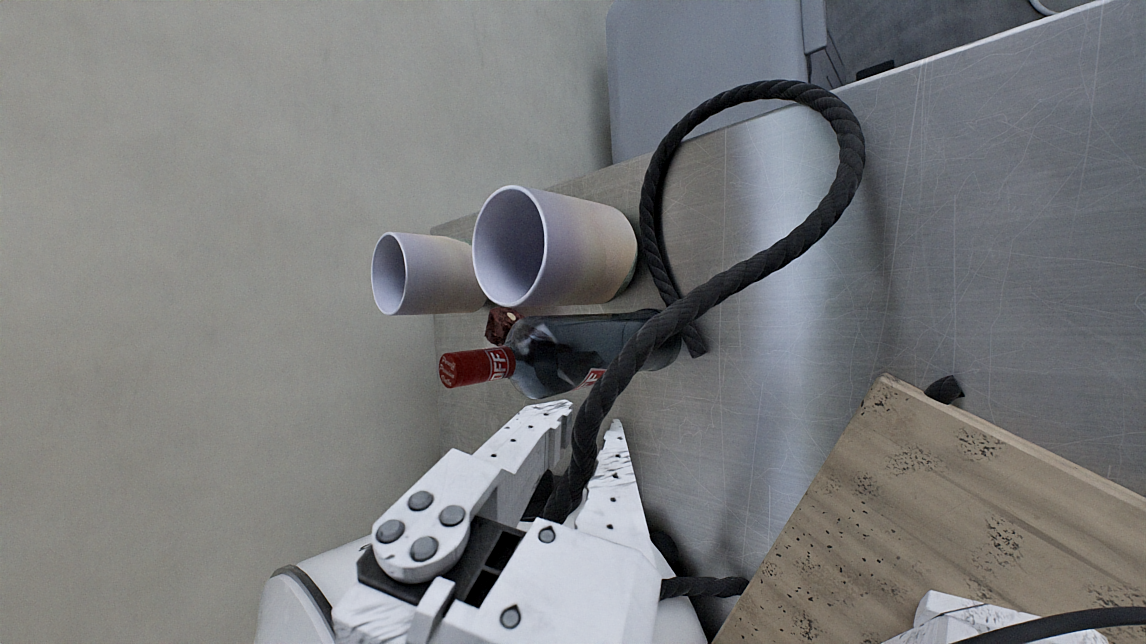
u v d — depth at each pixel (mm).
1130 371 151
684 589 242
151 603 366
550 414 164
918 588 182
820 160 217
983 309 177
